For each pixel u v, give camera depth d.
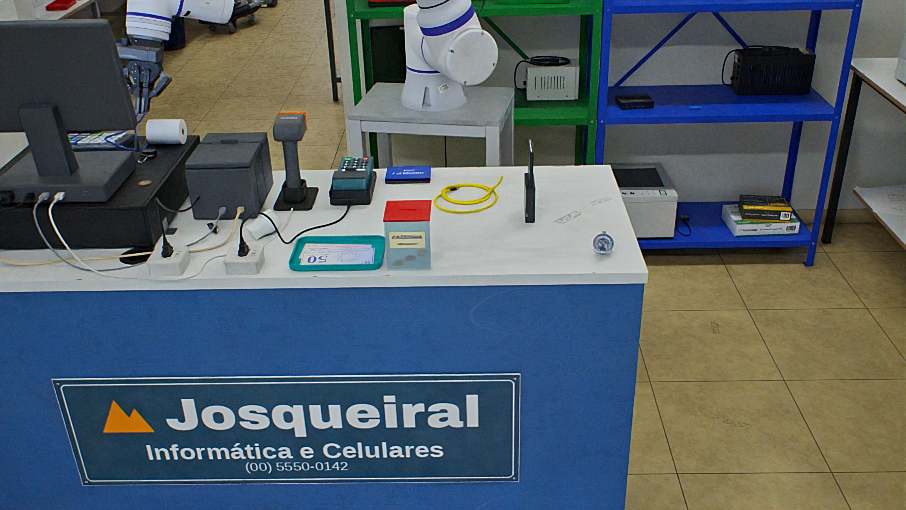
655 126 3.826
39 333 1.853
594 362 1.870
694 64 3.695
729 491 2.551
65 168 1.876
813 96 3.558
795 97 3.553
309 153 4.923
